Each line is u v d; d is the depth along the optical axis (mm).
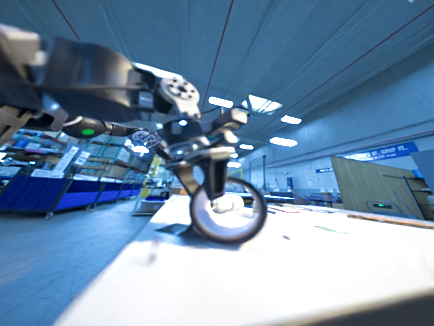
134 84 157
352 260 121
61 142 12052
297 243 155
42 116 314
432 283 95
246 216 302
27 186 2279
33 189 2290
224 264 100
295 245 148
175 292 70
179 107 158
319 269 102
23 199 2204
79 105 135
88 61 131
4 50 96
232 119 173
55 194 2347
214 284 78
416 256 141
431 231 280
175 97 162
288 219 302
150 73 174
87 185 3427
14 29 111
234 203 346
